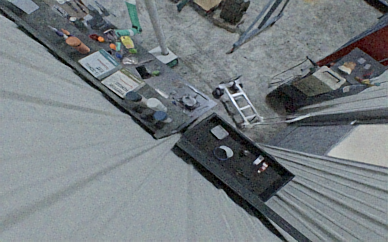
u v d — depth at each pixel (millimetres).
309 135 1821
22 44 463
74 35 790
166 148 639
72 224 126
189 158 767
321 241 717
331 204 838
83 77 737
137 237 158
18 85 259
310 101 2048
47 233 109
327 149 1400
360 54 1766
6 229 95
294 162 1355
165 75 1555
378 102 1365
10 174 126
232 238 313
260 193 1077
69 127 254
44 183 126
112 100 748
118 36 1306
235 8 2286
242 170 1082
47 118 228
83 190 163
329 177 998
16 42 448
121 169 252
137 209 195
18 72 302
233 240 307
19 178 128
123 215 170
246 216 566
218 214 381
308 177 1109
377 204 707
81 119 307
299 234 571
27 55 438
